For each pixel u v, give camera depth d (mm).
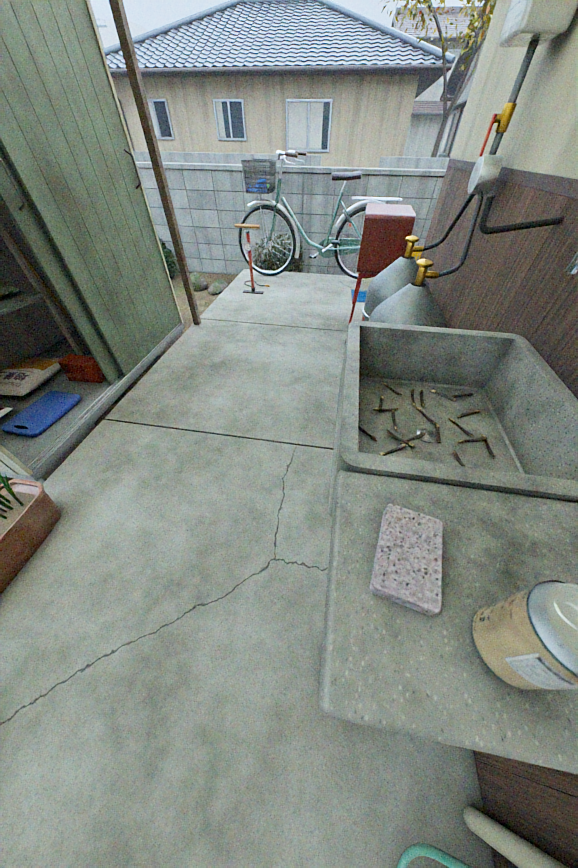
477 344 739
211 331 2326
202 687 810
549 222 661
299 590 989
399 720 243
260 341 2219
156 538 1112
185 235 4088
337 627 289
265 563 1051
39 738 737
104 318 1550
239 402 1697
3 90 995
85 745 730
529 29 706
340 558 337
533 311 717
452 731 239
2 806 662
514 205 863
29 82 1069
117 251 1578
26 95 1066
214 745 733
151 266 1871
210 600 964
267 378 1873
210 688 809
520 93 914
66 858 615
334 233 3783
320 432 1530
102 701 787
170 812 659
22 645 872
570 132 671
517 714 247
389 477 421
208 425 1557
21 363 1716
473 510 384
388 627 290
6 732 744
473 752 730
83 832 638
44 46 1103
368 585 317
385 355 804
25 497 1069
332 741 740
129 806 664
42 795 674
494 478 412
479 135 1192
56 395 1600
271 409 1656
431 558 319
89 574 1017
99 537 1112
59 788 681
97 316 1503
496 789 637
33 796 672
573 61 692
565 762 228
